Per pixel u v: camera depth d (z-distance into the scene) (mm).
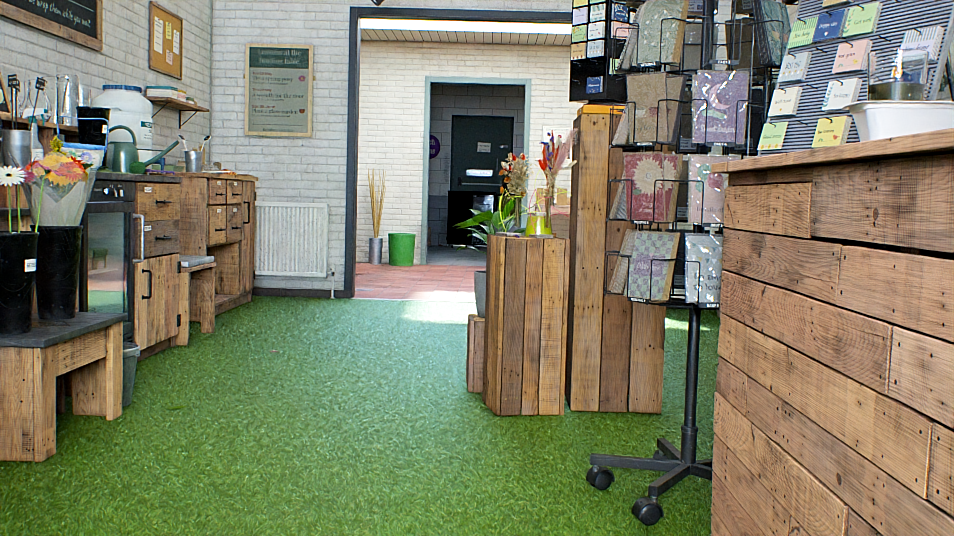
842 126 1885
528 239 3539
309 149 7344
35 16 4462
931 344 1183
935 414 1166
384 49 10988
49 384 2830
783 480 1748
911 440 1227
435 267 10825
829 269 1550
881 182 1354
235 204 6443
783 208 1800
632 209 2458
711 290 2377
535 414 3589
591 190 3618
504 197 14789
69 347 3010
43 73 4622
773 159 1781
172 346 4890
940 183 1173
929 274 1191
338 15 7269
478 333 3964
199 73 7039
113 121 4998
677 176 2409
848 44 1933
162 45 6206
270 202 7279
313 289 7405
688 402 2607
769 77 2476
